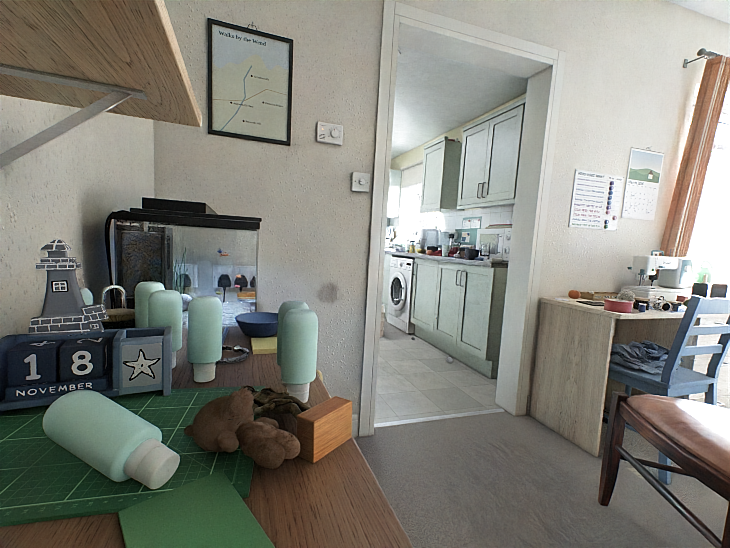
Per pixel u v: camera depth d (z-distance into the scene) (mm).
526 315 2155
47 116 655
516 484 1584
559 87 2038
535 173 2100
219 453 350
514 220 2249
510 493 1524
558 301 2049
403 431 1960
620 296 1994
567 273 2244
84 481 305
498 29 1886
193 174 1494
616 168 2274
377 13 1669
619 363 1875
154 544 246
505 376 2298
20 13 302
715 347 1733
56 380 419
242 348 648
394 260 4363
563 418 2014
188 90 438
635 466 1321
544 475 1661
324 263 1722
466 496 1488
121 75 405
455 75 2968
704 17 2360
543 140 2052
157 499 284
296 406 401
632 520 1426
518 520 1379
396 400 2337
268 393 440
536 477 1642
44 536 256
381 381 2638
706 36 2387
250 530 260
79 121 434
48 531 260
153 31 311
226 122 1506
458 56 1964
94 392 333
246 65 1507
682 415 1209
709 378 1776
